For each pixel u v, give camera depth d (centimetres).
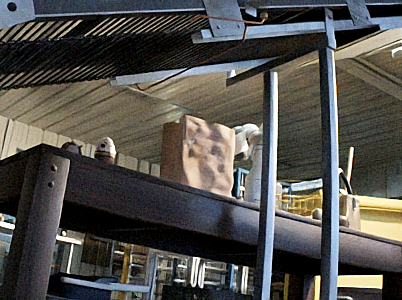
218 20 129.4
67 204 197.5
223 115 538.9
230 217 153.8
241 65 187.4
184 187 150.3
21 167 146.4
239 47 162.8
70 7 112.0
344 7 164.0
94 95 558.7
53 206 131.7
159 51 141.1
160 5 123.2
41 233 127.9
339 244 170.4
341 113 478.9
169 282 459.4
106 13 115.2
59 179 135.0
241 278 245.5
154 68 164.9
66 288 141.6
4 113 679.8
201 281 274.6
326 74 143.8
